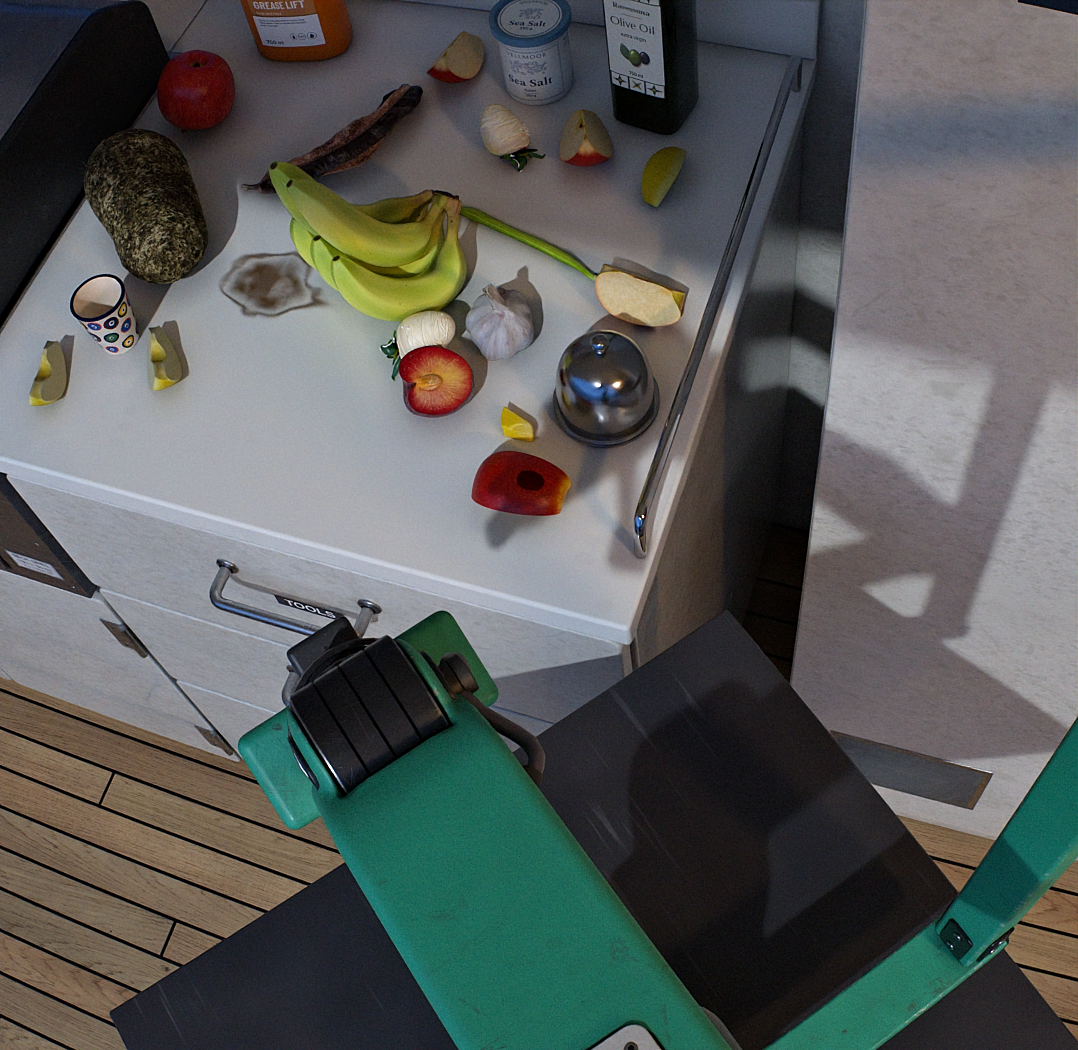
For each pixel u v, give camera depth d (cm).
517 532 101.4
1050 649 121.7
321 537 103.1
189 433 109.5
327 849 186.6
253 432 108.7
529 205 117.5
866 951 86.0
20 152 114.3
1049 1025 81.9
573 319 110.7
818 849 89.8
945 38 68.5
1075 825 52.2
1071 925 169.1
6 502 122.3
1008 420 95.1
